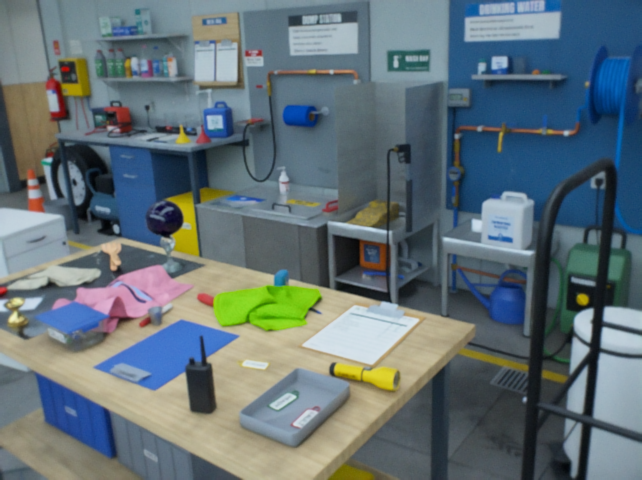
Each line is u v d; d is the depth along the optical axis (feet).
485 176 11.958
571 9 10.260
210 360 5.229
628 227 9.819
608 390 6.701
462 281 12.945
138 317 6.123
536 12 10.595
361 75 13.016
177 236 15.619
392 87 12.667
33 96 24.373
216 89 15.748
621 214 10.651
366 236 11.713
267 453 4.019
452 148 12.178
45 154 25.124
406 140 11.182
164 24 16.253
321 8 13.165
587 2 10.090
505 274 11.333
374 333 5.534
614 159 10.482
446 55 11.830
